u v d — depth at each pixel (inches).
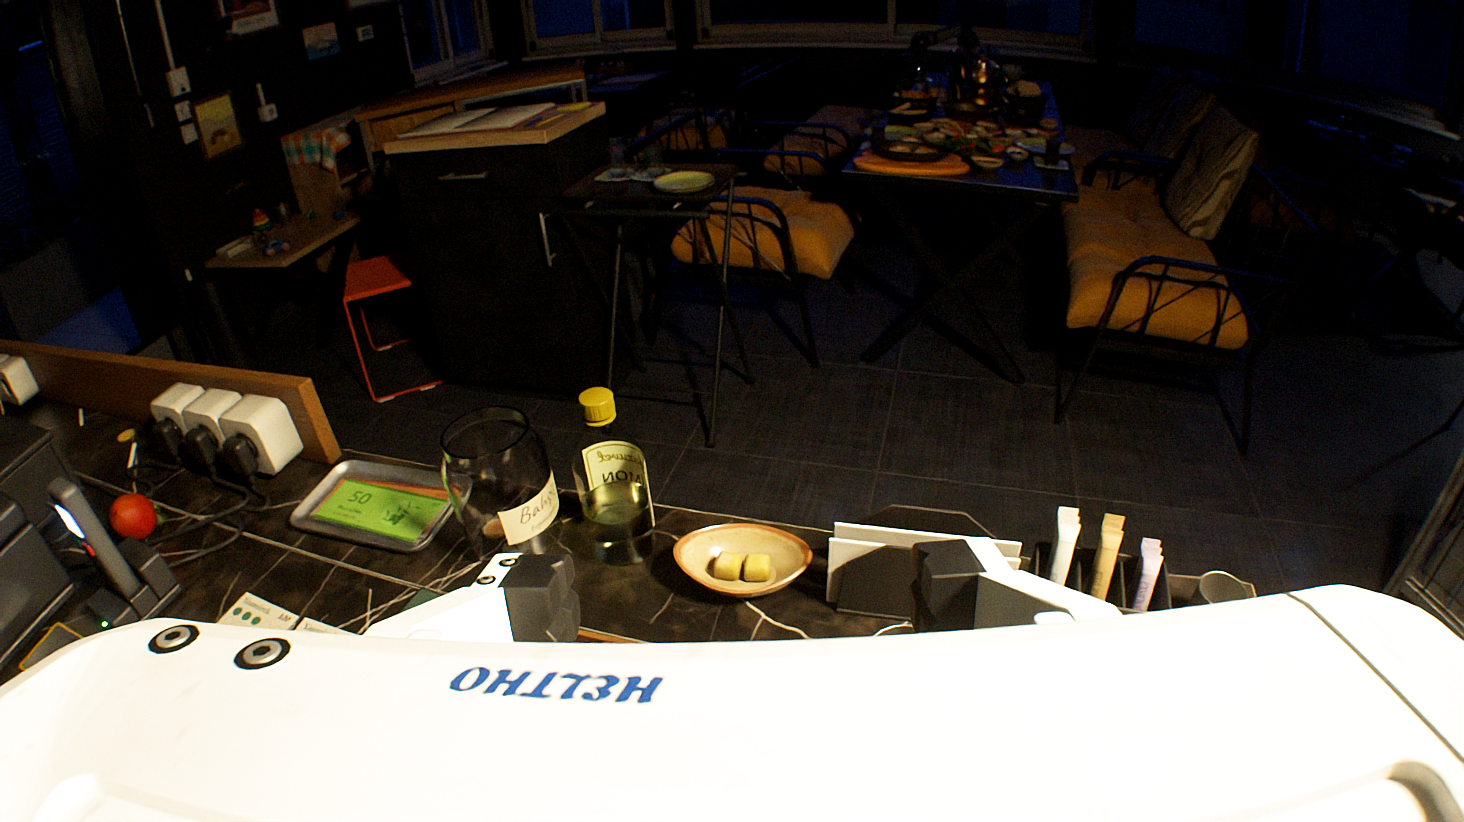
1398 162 103.09
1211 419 89.20
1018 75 144.07
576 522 28.59
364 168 137.46
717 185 80.21
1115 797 2.20
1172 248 89.88
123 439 36.14
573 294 88.89
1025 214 85.01
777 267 99.90
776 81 179.98
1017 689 2.89
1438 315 111.53
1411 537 66.05
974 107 113.32
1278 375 96.88
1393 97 131.31
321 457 32.60
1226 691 2.61
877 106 176.12
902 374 103.41
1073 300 83.94
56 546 28.51
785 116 184.66
